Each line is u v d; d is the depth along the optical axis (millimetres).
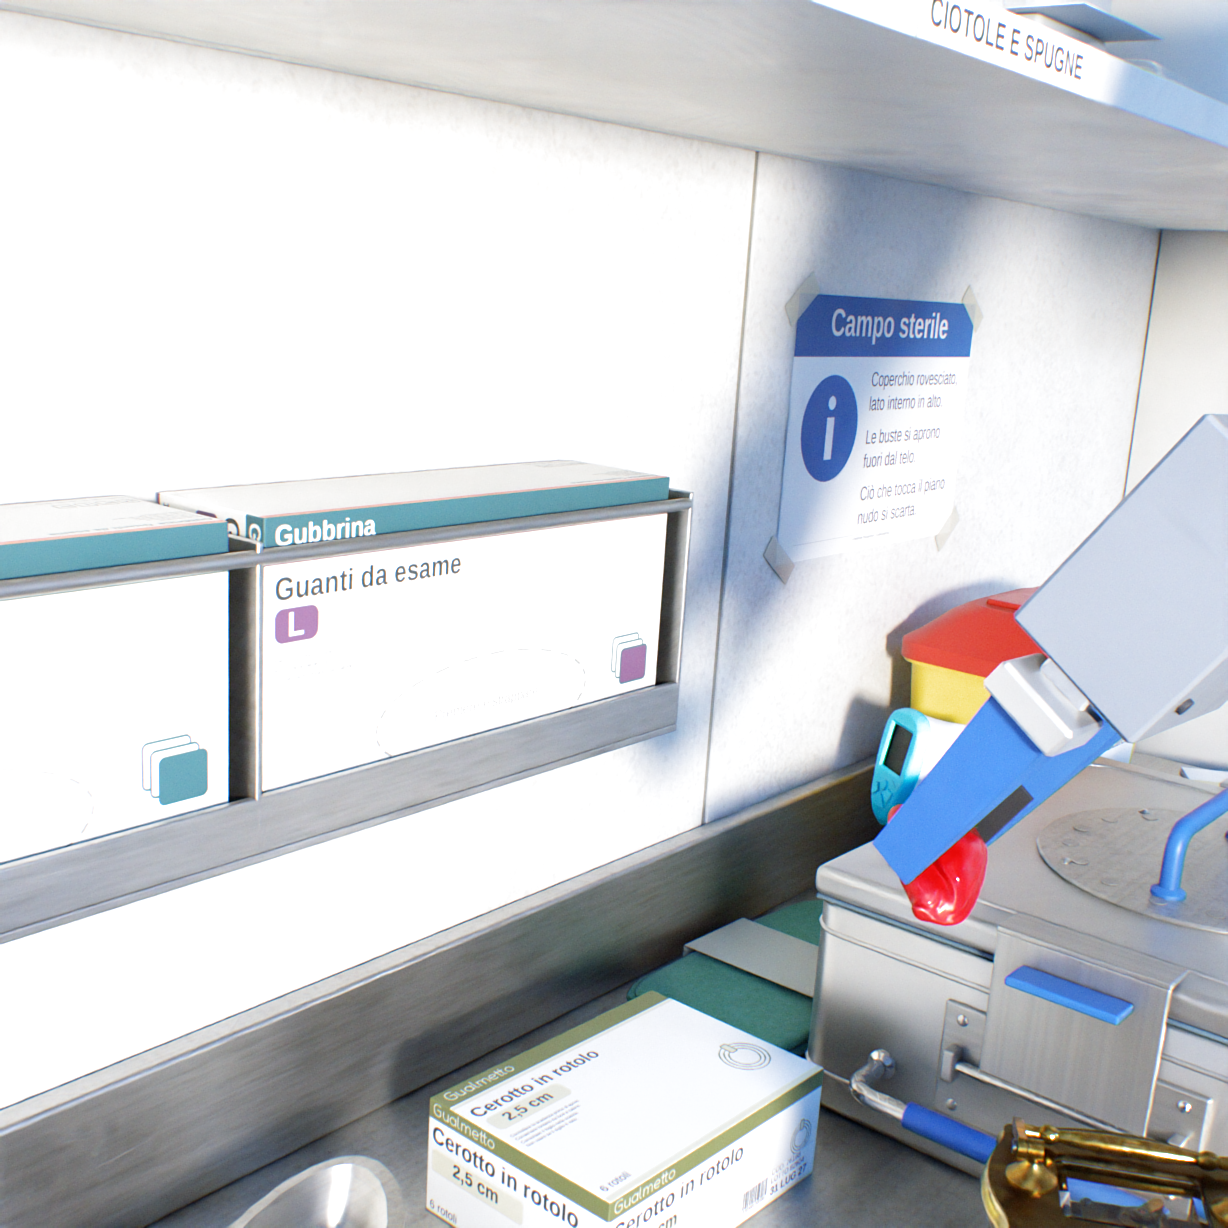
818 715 1023
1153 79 582
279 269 601
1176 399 1352
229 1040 641
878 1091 689
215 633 522
